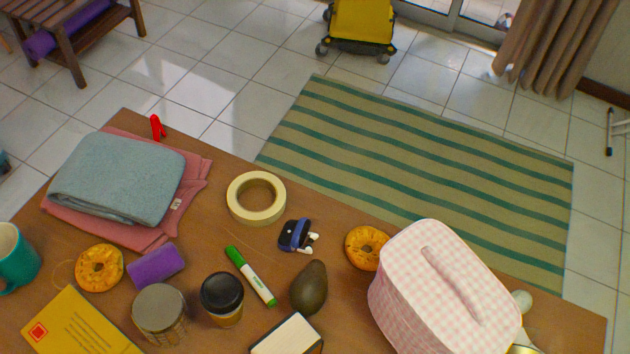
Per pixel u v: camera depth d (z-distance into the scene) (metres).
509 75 2.249
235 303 0.648
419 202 1.795
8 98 2.035
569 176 1.916
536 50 2.212
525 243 1.705
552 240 1.715
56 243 0.798
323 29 2.454
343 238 0.840
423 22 2.529
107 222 0.817
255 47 2.329
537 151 1.993
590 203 1.843
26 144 1.872
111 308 0.734
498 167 1.927
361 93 2.149
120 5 2.263
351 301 0.767
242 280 0.779
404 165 1.904
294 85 2.168
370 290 0.759
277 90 2.141
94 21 2.173
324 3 2.611
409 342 0.662
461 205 1.797
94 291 0.736
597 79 2.204
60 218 0.813
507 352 0.645
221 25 2.433
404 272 0.636
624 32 1.970
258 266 0.797
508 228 1.742
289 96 2.121
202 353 0.701
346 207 0.881
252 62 2.256
